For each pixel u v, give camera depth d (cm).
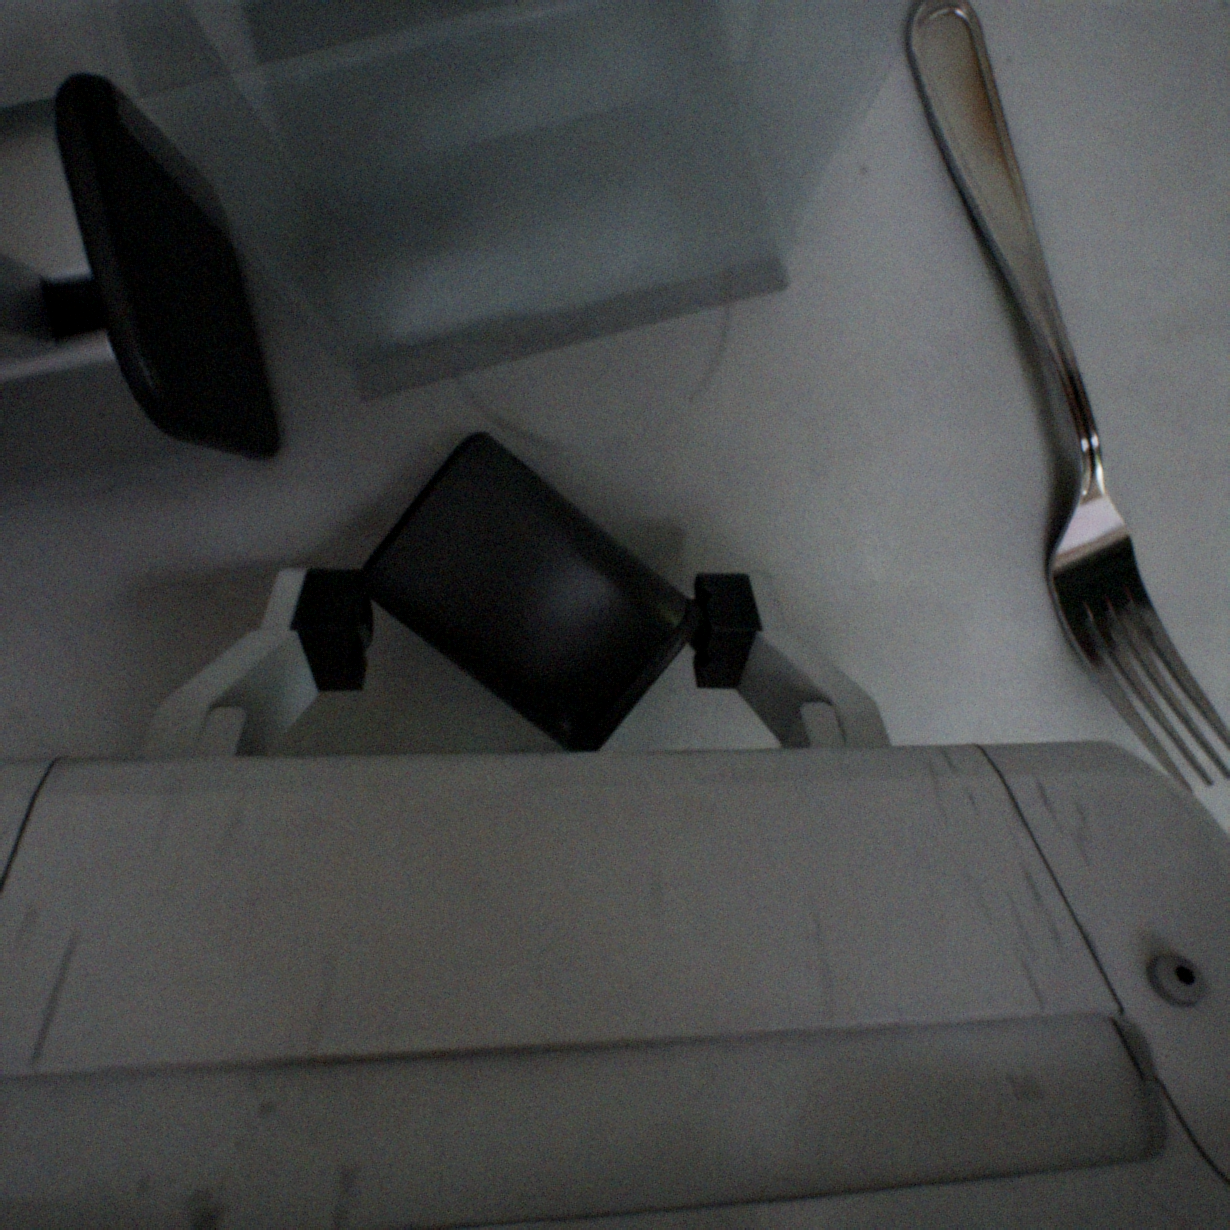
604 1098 8.0
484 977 8.5
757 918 9.2
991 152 18.4
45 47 16.9
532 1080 8.1
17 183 11.8
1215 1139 7.9
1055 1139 8.1
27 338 11.4
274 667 12.6
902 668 20.2
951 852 10.0
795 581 19.7
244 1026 8.0
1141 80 18.9
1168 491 20.2
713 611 14.0
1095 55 18.8
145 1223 7.0
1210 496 20.3
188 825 9.4
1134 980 9.1
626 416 18.9
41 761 9.9
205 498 18.3
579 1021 8.3
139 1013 8.0
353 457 18.5
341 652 13.4
